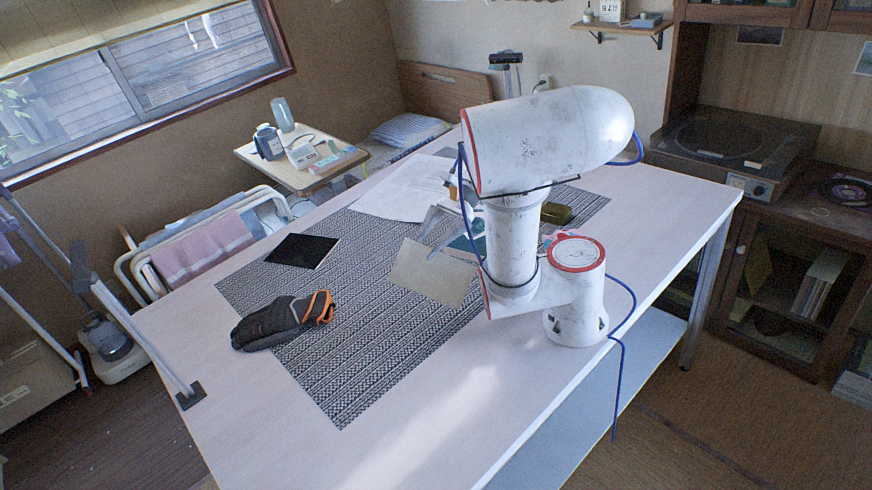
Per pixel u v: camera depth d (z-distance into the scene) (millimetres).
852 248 1358
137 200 2523
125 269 2617
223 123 2663
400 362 1081
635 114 2113
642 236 1269
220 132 2671
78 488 1933
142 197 2533
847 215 1385
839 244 1380
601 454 1667
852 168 1554
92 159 2314
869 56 1367
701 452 1607
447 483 845
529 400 946
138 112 2419
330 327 1211
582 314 980
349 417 990
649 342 1723
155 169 2523
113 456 2030
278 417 1023
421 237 1077
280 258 1485
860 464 1478
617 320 1063
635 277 1156
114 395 2316
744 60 1633
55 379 2196
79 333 2374
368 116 3275
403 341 1129
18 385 2099
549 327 1045
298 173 2147
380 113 3330
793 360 1712
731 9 1363
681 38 1556
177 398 1100
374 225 1546
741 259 1654
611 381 1628
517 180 605
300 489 885
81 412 2265
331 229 1575
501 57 1674
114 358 2316
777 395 1712
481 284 987
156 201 2588
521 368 1010
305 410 1025
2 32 1932
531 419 913
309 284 1366
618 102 588
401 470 880
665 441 1660
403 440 927
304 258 1461
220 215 1603
